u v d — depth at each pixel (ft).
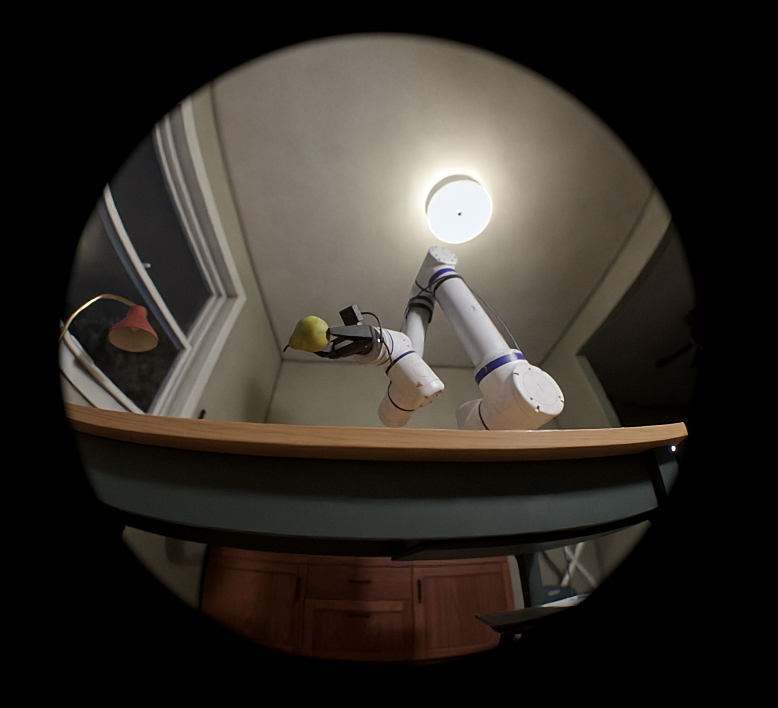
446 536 1.137
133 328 2.374
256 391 7.587
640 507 1.203
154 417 1.225
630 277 6.114
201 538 2.517
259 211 5.840
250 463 1.286
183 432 1.193
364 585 4.690
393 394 2.418
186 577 4.027
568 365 8.445
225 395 5.840
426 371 2.259
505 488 1.281
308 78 4.015
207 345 5.254
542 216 5.864
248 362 6.995
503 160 5.031
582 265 6.782
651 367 10.208
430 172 5.268
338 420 8.473
